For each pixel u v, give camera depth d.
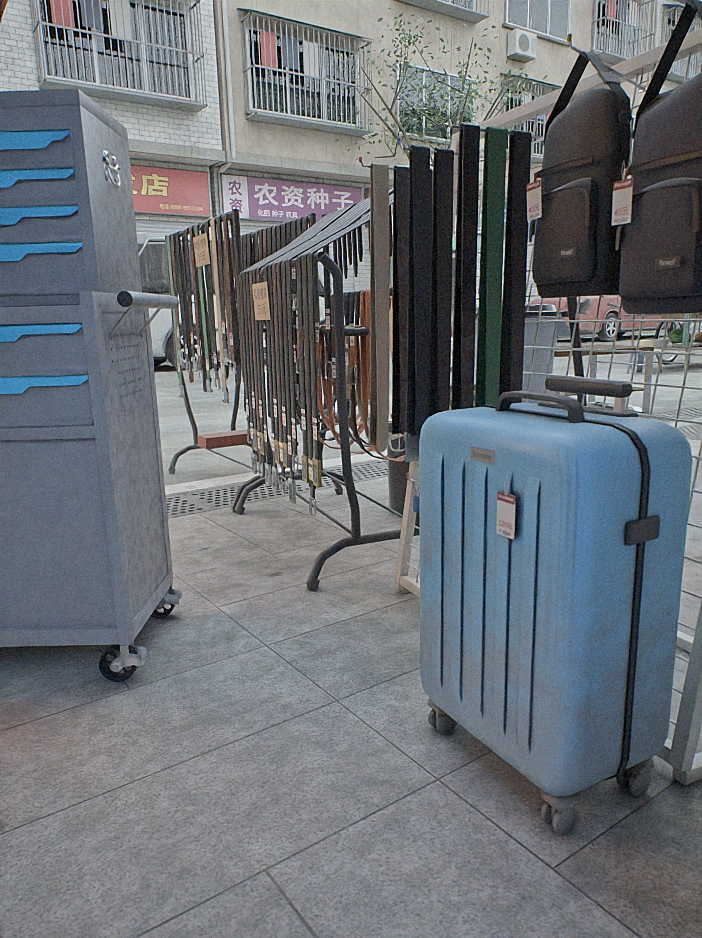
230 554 2.103
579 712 0.873
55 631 1.343
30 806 1.025
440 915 0.821
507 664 0.952
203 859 0.916
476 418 0.979
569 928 0.799
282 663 1.429
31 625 1.353
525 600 0.894
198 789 1.053
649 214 0.942
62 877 0.892
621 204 0.968
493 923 0.808
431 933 0.797
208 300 2.749
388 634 1.546
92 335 1.213
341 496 2.744
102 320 1.247
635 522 0.845
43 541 1.313
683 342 7.365
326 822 0.977
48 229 1.241
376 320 1.478
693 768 1.031
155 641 1.543
